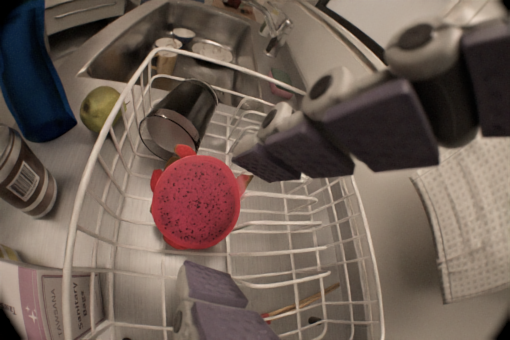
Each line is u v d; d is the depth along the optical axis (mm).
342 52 379
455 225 115
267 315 198
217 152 280
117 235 176
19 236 93
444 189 134
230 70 787
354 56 349
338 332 224
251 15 1298
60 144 178
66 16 338
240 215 269
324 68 439
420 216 194
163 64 550
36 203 106
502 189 73
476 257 82
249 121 348
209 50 812
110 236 171
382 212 254
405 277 187
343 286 270
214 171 170
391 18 352
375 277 171
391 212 239
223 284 61
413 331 137
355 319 222
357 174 315
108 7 483
